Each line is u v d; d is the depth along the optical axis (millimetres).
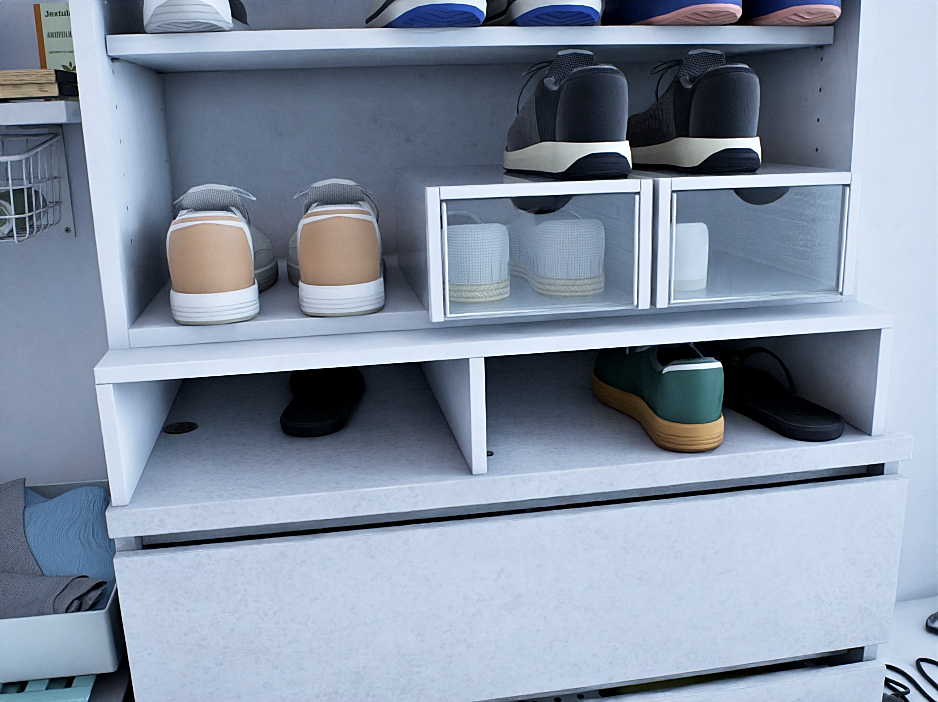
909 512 1559
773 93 1074
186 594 842
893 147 1384
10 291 1217
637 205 842
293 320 871
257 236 999
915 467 1538
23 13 1135
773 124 1080
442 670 909
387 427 1011
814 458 922
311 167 1222
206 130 1187
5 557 1022
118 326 844
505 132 1254
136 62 939
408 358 832
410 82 1216
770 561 944
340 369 1196
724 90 853
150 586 834
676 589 932
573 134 836
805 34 933
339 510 847
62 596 927
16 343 1235
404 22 834
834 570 961
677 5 856
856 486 939
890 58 1348
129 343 850
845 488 937
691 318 908
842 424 937
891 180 1397
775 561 945
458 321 899
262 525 891
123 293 839
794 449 915
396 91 1216
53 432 1274
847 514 946
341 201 954
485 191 817
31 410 1261
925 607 1561
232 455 939
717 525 921
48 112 920
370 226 866
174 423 1037
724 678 1135
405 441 966
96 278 1232
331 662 885
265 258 1024
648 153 998
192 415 1070
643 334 866
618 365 1033
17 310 1224
